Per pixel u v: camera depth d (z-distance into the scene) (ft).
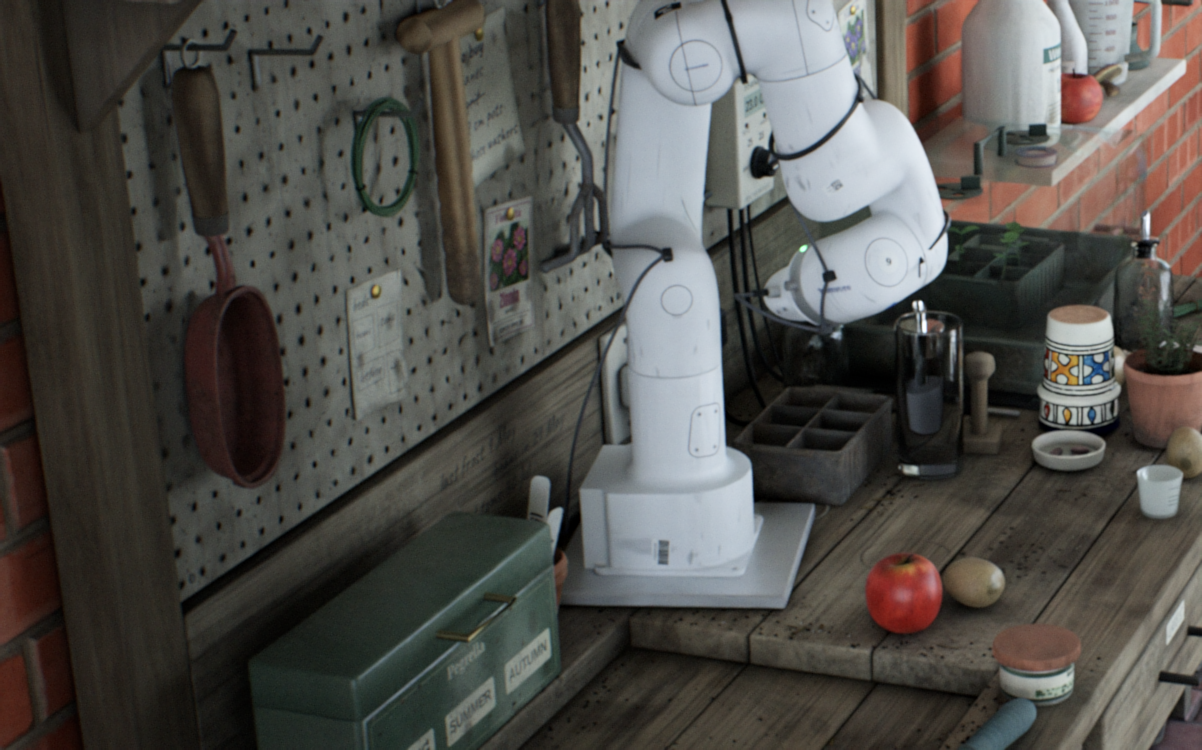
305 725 6.120
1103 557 7.795
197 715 6.207
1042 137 9.765
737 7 7.139
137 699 5.970
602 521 7.514
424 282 7.047
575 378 7.876
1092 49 11.873
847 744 6.895
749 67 7.200
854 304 7.488
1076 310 8.723
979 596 7.384
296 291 6.468
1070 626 7.351
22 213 5.563
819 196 7.346
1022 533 7.953
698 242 7.526
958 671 7.130
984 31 10.735
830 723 7.004
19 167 5.524
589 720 7.003
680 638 7.343
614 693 7.151
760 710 7.069
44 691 5.907
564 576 7.175
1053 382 8.670
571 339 7.902
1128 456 8.549
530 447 7.650
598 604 7.421
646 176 7.616
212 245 5.969
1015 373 9.000
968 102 10.899
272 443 6.243
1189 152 15.475
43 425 5.741
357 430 6.807
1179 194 15.357
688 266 7.326
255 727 6.169
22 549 5.780
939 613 7.419
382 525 6.908
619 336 8.059
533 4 7.452
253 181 6.243
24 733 5.856
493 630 6.643
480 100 7.218
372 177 6.742
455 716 6.503
